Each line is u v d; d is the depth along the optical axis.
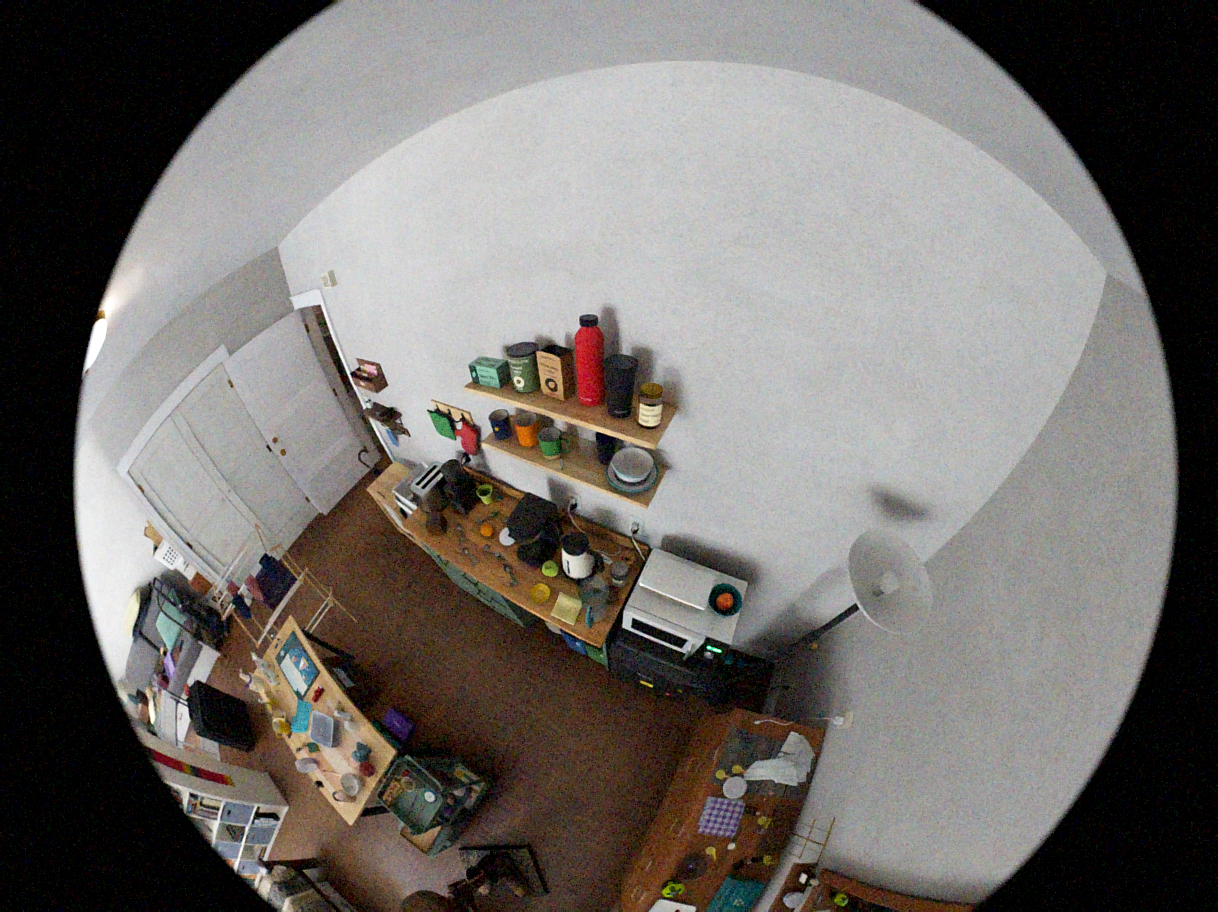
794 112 0.317
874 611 0.625
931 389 0.563
